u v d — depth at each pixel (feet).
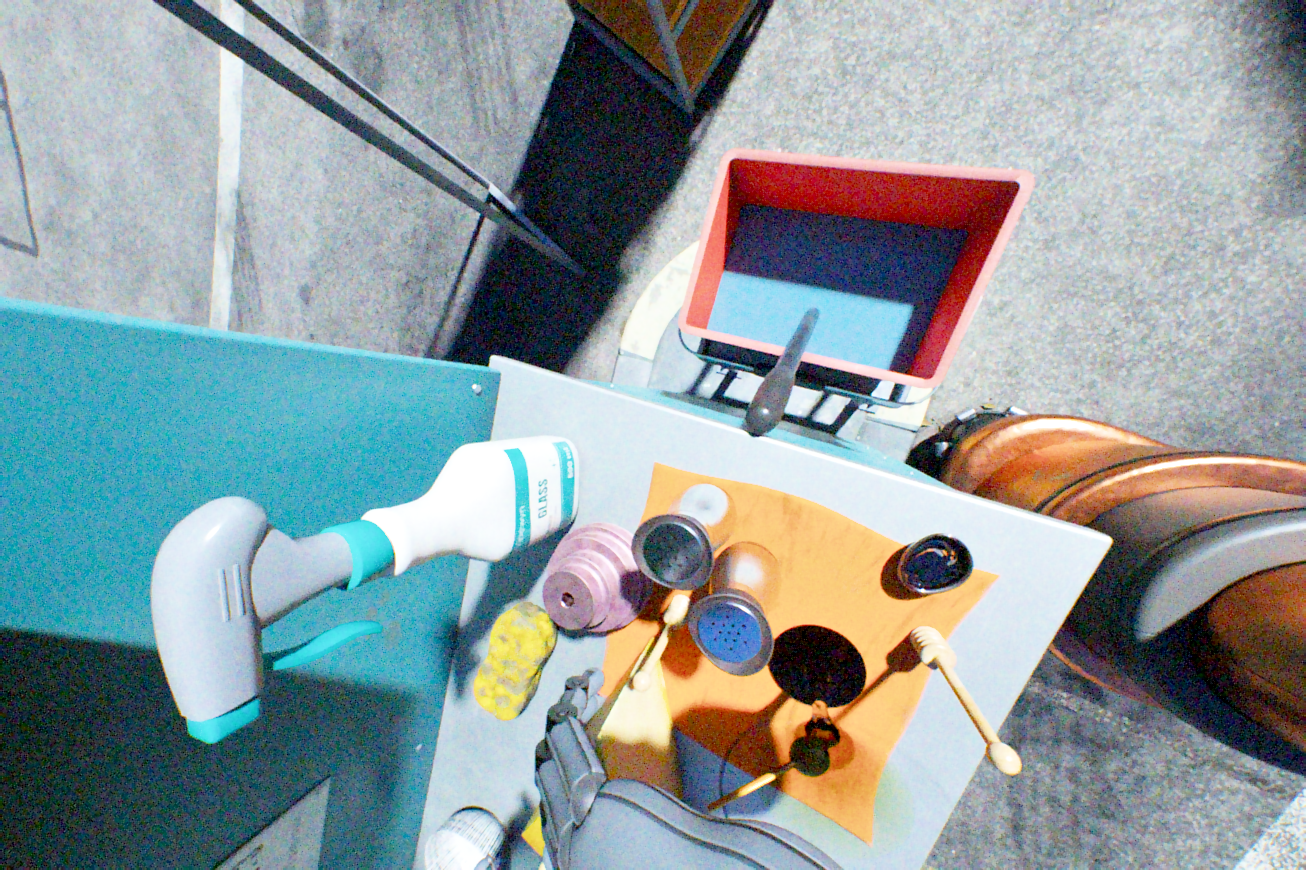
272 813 1.045
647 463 1.147
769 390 1.061
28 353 0.520
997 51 3.056
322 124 5.268
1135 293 2.989
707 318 2.037
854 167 1.499
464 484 0.845
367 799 1.355
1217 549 1.493
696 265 1.735
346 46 4.965
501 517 0.894
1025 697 3.573
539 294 4.590
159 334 0.602
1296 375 2.820
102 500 0.607
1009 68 3.047
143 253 6.903
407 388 0.981
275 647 0.901
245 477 0.746
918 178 1.457
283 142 5.532
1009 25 3.021
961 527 0.913
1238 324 2.862
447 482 0.851
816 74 3.428
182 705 0.511
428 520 0.756
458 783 1.621
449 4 4.445
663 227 4.019
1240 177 2.779
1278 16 2.672
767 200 1.858
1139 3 2.824
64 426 0.558
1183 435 3.016
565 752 0.476
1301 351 2.800
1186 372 2.966
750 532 1.070
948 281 1.711
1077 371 3.144
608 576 1.097
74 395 0.557
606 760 0.876
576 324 4.489
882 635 0.999
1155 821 3.421
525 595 1.369
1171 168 2.861
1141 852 3.485
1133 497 1.896
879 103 3.315
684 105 3.682
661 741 1.144
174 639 0.483
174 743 0.797
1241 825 3.262
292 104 5.379
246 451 0.734
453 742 1.598
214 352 0.657
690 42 3.521
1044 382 3.215
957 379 3.394
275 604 0.554
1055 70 2.974
